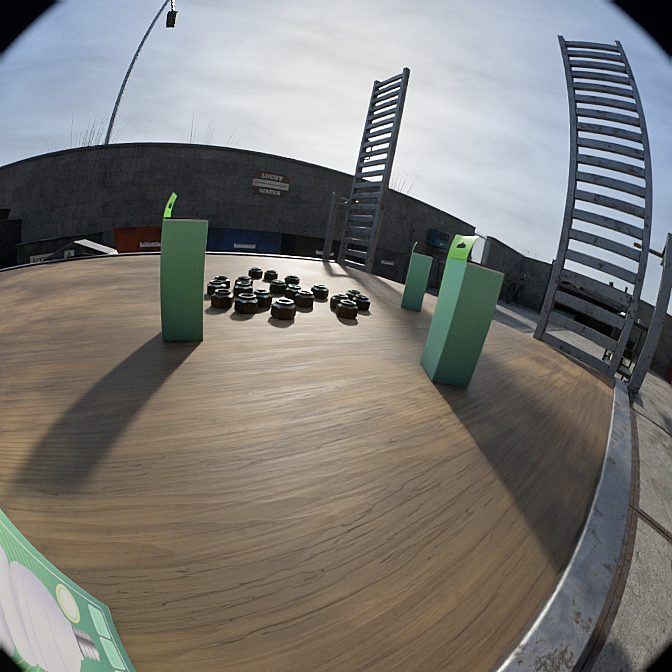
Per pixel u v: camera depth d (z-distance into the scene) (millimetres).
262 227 3959
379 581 110
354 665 64
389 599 99
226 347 340
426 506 162
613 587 293
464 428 255
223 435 196
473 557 122
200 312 329
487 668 52
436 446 225
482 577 108
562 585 80
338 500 161
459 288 298
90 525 91
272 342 380
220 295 482
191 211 3293
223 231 2724
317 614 89
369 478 182
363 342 440
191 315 324
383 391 304
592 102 358
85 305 395
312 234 4437
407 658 67
